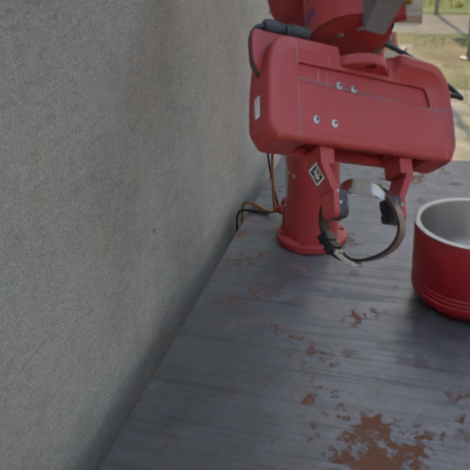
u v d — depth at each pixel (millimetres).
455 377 789
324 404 754
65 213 655
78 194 678
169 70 908
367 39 570
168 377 807
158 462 680
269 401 761
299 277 1021
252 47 511
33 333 611
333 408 747
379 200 1286
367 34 562
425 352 836
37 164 599
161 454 691
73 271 679
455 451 680
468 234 1002
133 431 723
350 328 891
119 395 814
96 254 727
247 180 1397
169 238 952
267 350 851
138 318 858
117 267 784
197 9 1007
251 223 1206
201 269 1115
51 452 658
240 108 1300
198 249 1092
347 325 897
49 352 642
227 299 968
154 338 919
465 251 848
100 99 712
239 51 1265
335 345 857
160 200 907
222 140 1190
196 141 1044
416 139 557
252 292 984
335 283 1001
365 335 875
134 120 804
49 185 622
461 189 1325
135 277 839
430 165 579
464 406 742
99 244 733
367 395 765
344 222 1198
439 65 6677
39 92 594
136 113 809
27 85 575
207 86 1082
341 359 829
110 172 748
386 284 993
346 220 1206
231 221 1289
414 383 782
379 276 1016
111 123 743
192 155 1029
